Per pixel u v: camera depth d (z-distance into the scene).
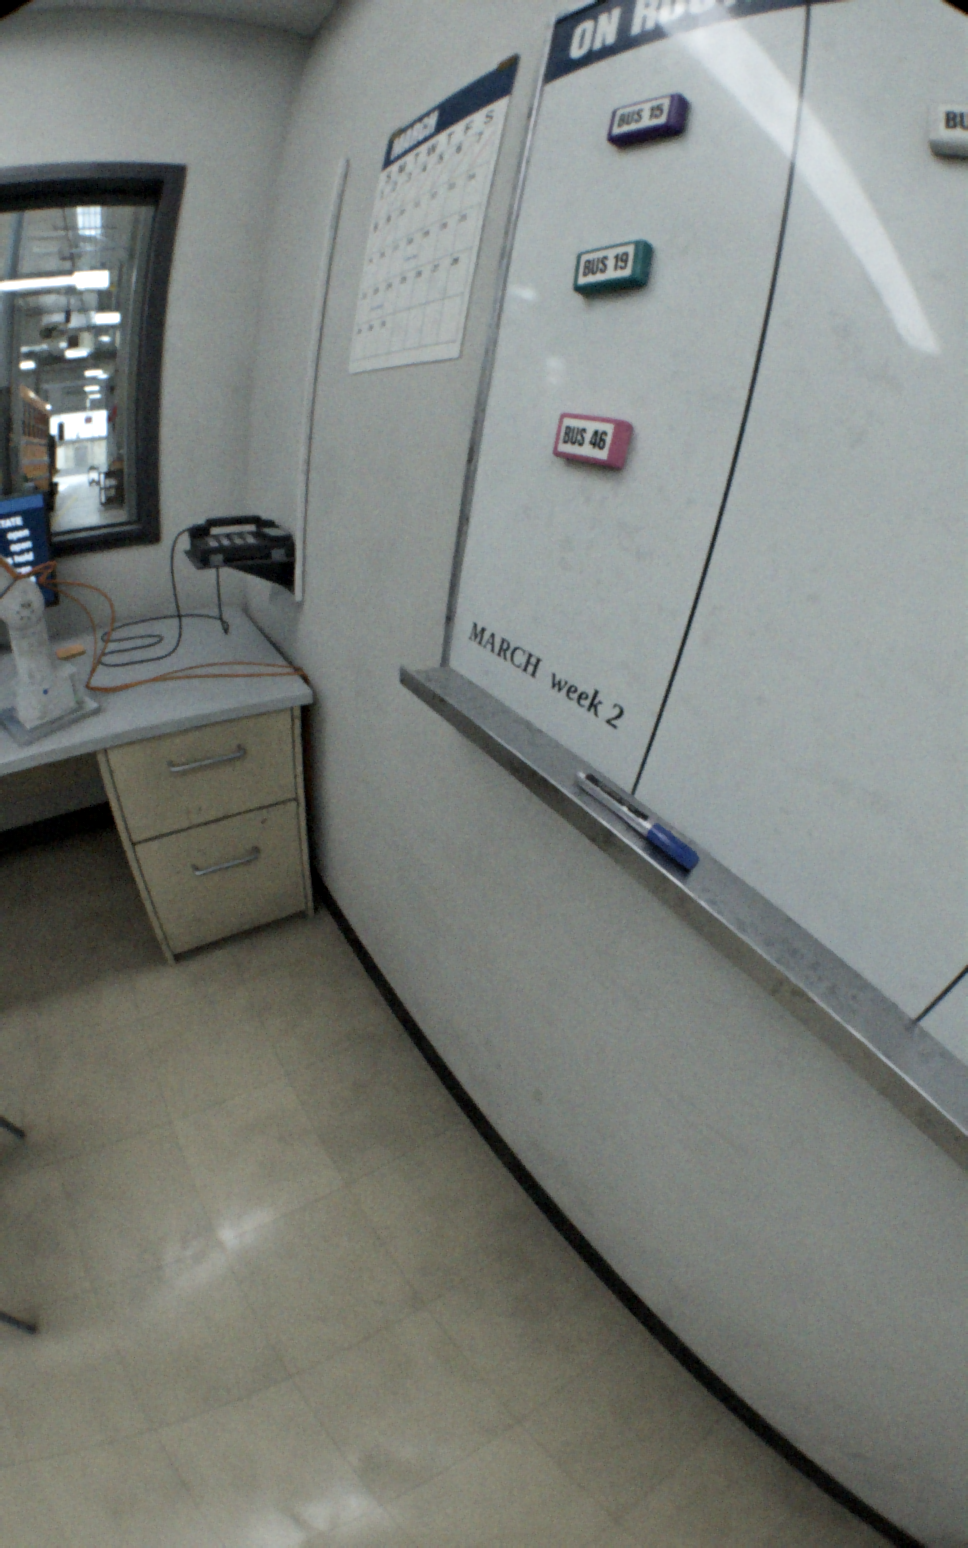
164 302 0.884
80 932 1.286
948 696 0.251
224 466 1.294
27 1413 0.326
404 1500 0.412
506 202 0.378
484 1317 0.743
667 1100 0.569
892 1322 0.317
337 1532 0.335
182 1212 0.794
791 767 0.357
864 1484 0.289
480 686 0.644
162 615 1.417
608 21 0.156
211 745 1.045
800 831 0.362
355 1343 0.663
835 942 0.353
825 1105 0.391
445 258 0.479
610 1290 0.800
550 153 0.296
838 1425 0.359
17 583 0.635
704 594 0.378
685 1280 0.608
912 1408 0.266
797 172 0.171
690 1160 0.555
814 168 0.161
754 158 0.184
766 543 0.324
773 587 0.331
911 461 0.223
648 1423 0.558
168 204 0.693
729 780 0.405
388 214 0.526
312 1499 0.384
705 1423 0.545
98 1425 0.375
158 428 1.109
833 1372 0.378
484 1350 0.686
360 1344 0.664
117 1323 0.560
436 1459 0.490
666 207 0.257
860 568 0.276
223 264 0.905
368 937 1.313
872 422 0.232
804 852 0.363
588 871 0.594
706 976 0.487
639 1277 0.711
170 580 1.392
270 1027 1.212
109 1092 0.955
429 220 0.472
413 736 0.847
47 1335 0.478
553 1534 0.365
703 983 0.492
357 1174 0.959
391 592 0.793
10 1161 0.731
